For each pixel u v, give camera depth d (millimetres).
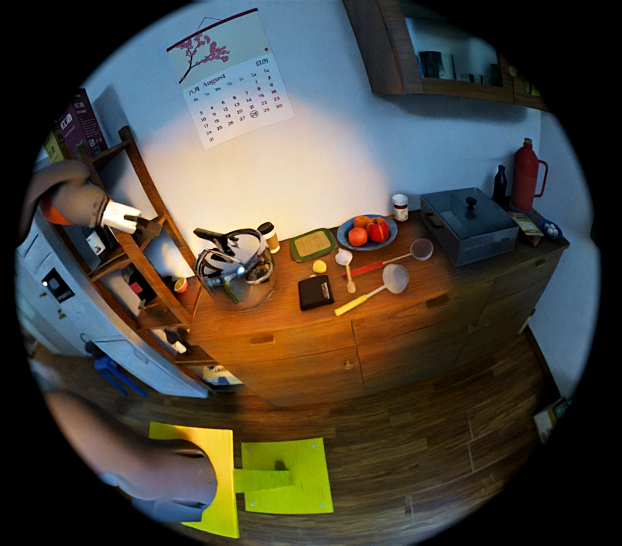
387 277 639
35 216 401
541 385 732
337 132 680
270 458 1001
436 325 712
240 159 725
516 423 676
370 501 696
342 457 943
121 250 699
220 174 754
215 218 871
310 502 752
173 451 353
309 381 927
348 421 1100
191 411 1318
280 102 595
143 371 1160
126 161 640
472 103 541
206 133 638
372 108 616
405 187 817
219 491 344
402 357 844
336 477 856
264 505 760
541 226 554
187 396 1410
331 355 777
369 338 719
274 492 825
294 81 550
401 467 802
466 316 701
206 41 397
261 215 880
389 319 659
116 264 613
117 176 671
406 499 644
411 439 907
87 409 194
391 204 868
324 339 704
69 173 256
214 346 720
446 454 760
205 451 437
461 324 733
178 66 440
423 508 567
